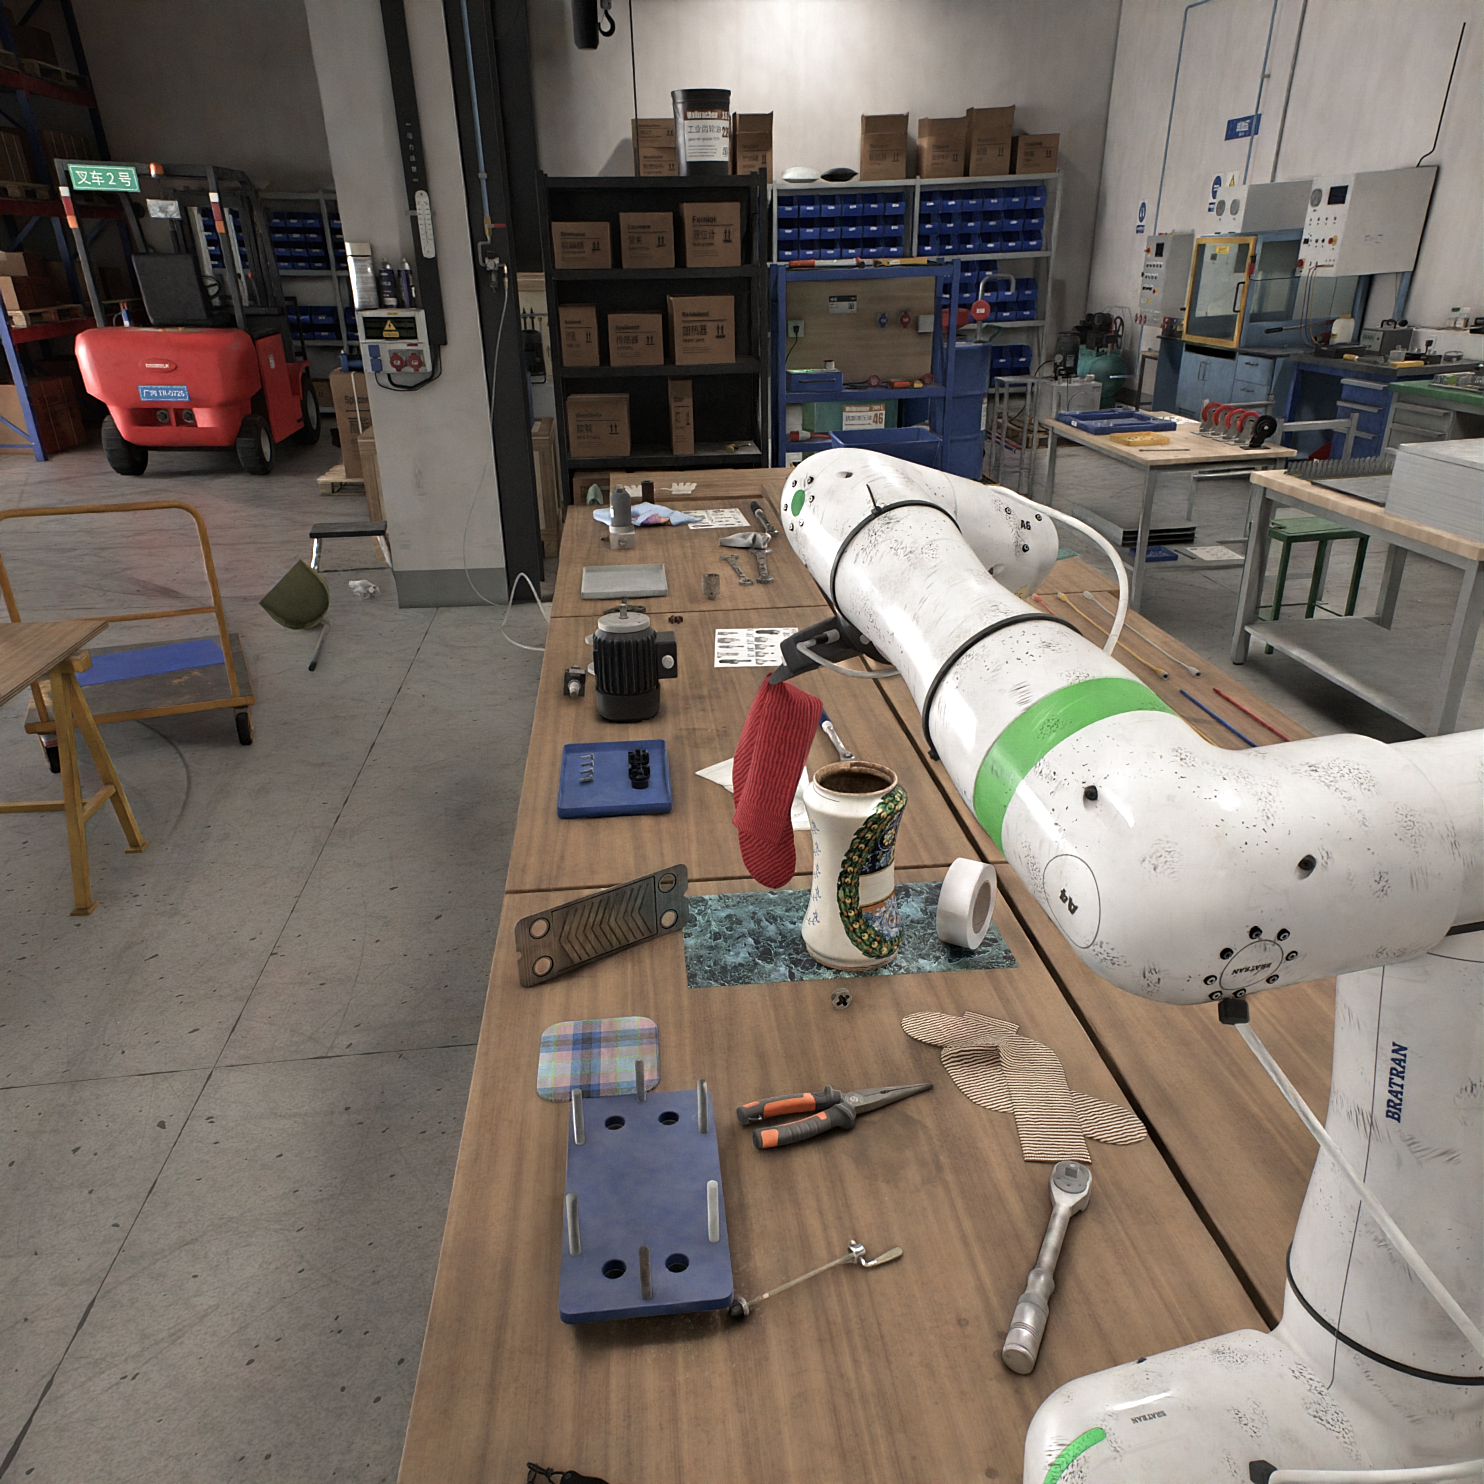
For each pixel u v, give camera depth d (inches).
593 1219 47.64
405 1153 103.71
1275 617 215.04
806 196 521.78
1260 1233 48.95
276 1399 83.25
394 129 225.37
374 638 238.00
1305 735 94.99
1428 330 317.98
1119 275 518.34
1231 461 219.77
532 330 326.26
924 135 512.22
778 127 516.83
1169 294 460.13
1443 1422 30.10
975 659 29.14
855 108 517.06
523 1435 41.42
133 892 146.60
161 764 182.00
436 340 237.65
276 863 152.37
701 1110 51.43
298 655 228.75
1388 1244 29.63
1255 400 348.89
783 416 279.49
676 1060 59.05
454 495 249.42
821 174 524.58
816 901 65.82
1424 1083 28.16
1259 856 23.62
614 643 97.83
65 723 139.75
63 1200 100.81
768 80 510.52
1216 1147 53.26
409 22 219.98
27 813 167.43
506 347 242.92
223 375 378.85
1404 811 24.71
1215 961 23.61
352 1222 96.92
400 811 165.42
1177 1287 46.52
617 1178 49.60
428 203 228.80
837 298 285.08
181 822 163.78
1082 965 66.09
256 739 190.46
